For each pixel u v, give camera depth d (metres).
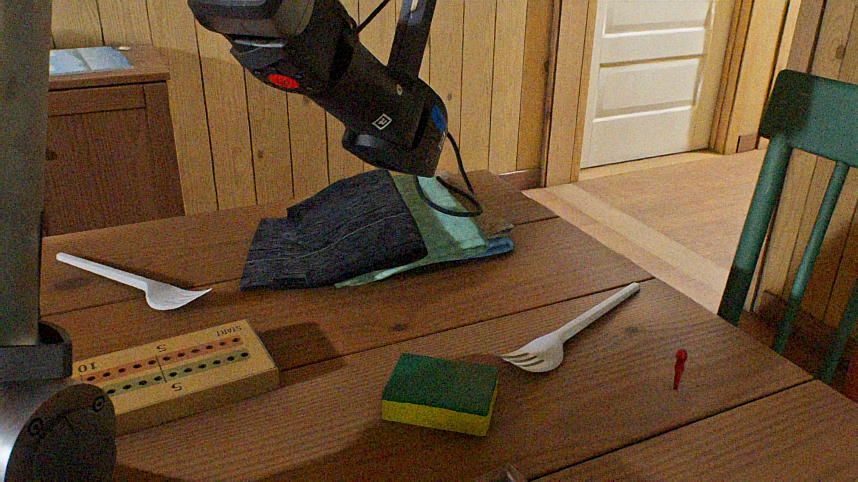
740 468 0.496
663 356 0.617
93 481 0.330
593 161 3.258
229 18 0.489
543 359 0.602
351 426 0.531
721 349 0.628
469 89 2.740
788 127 0.852
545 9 2.744
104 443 0.341
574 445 0.515
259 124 2.444
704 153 3.478
